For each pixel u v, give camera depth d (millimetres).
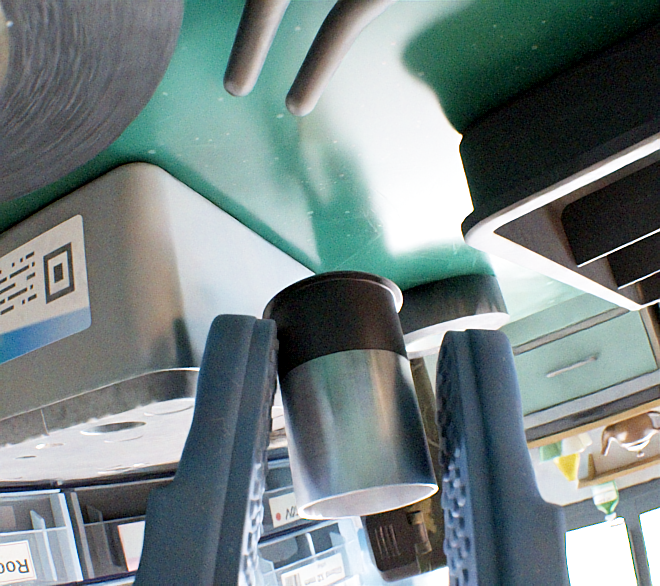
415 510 317
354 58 103
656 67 102
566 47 111
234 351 93
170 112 104
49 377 107
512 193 117
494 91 123
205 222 129
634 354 1175
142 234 108
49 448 126
